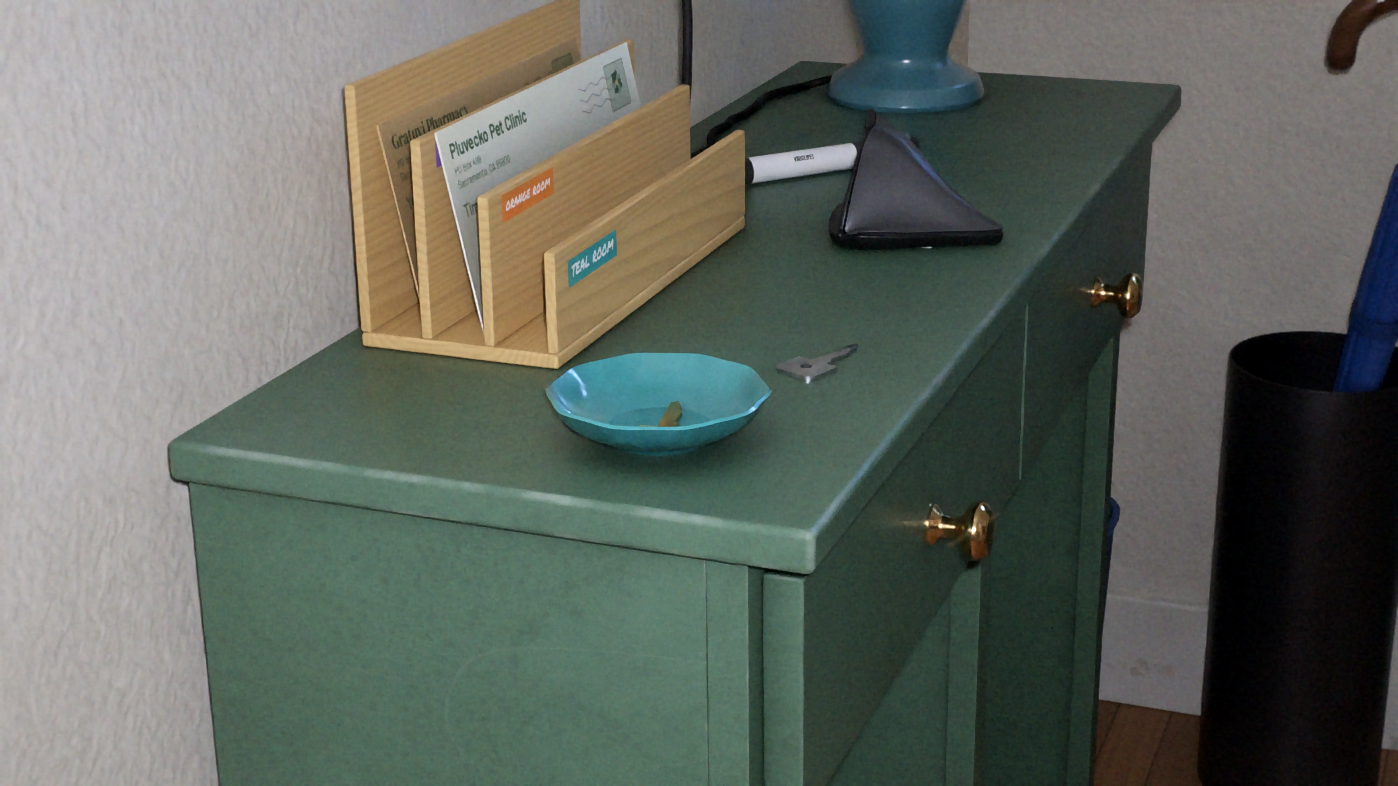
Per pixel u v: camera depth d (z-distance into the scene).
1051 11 2.182
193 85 1.006
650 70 1.524
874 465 0.951
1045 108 1.587
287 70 1.080
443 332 1.096
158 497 1.018
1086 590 1.782
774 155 1.394
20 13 0.886
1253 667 2.118
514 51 1.213
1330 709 2.107
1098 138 1.498
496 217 1.058
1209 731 2.196
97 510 0.974
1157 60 2.160
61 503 0.949
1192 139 2.173
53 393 0.935
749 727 0.937
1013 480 1.308
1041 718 1.848
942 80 1.587
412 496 0.941
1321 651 2.085
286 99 1.083
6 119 0.885
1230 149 2.163
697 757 0.950
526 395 1.031
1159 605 2.338
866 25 1.591
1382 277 1.923
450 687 0.988
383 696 1.004
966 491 1.192
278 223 1.089
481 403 1.022
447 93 1.144
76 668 0.973
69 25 0.916
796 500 0.907
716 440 0.945
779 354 1.082
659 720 0.951
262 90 1.061
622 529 0.908
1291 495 2.040
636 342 1.102
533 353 1.066
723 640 0.925
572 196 1.140
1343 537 2.043
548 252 1.045
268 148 1.072
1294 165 2.145
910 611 1.104
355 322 1.174
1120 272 1.582
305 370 1.069
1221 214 2.188
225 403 1.063
